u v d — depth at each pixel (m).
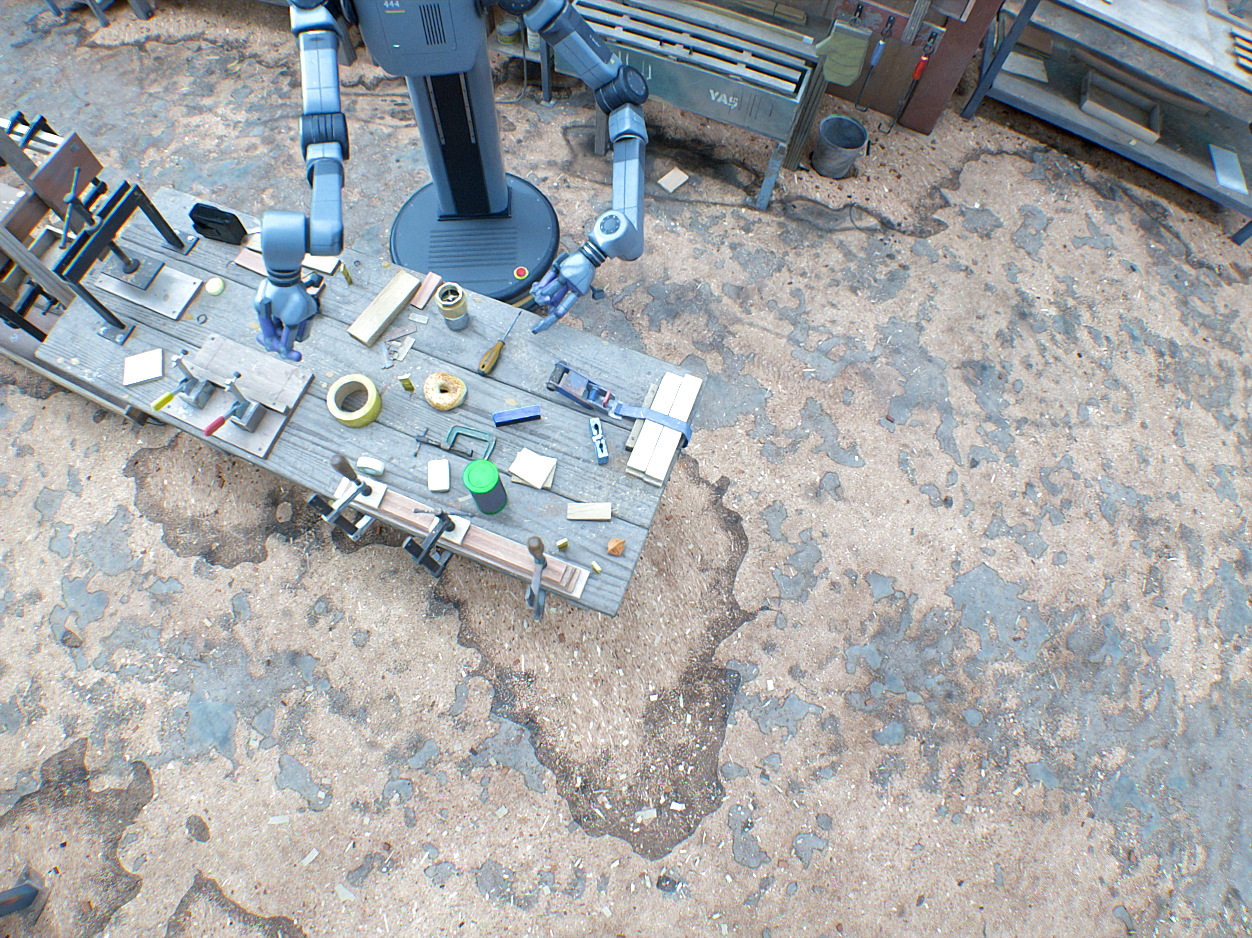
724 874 1.878
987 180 2.985
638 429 1.497
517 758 1.966
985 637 2.196
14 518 2.089
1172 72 3.536
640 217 1.583
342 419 1.435
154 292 1.557
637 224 1.559
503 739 1.984
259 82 2.925
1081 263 2.848
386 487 1.379
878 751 2.039
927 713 2.092
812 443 2.418
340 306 1.591
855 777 2.006
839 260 2.731
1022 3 3.616
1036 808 1.989
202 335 1.538
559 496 1.457
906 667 2.144
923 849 1.930
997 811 1.982
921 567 2.274
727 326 2.573
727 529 2.278
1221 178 2.842
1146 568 2.325
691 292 2.619
